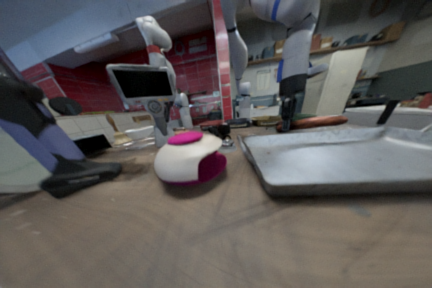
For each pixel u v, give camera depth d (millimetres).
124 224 103
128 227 99
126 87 258
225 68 1853
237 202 114
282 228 84
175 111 3869
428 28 1710
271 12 253
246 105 716
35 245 90
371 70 2500
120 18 1693
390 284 51
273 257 68
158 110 318
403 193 96
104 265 73
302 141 234
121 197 141
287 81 271
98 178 173
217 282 61
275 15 245
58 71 2500
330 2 2086
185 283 62
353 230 75
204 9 1658
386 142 193
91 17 1734
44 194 166
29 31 1899
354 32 2239
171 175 118
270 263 66
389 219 78
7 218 124
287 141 238
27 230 105
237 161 200
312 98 2357
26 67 2367
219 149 254
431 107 534
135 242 86
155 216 108
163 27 1913
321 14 2194
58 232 100
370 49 2325
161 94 307
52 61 2325
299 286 55
